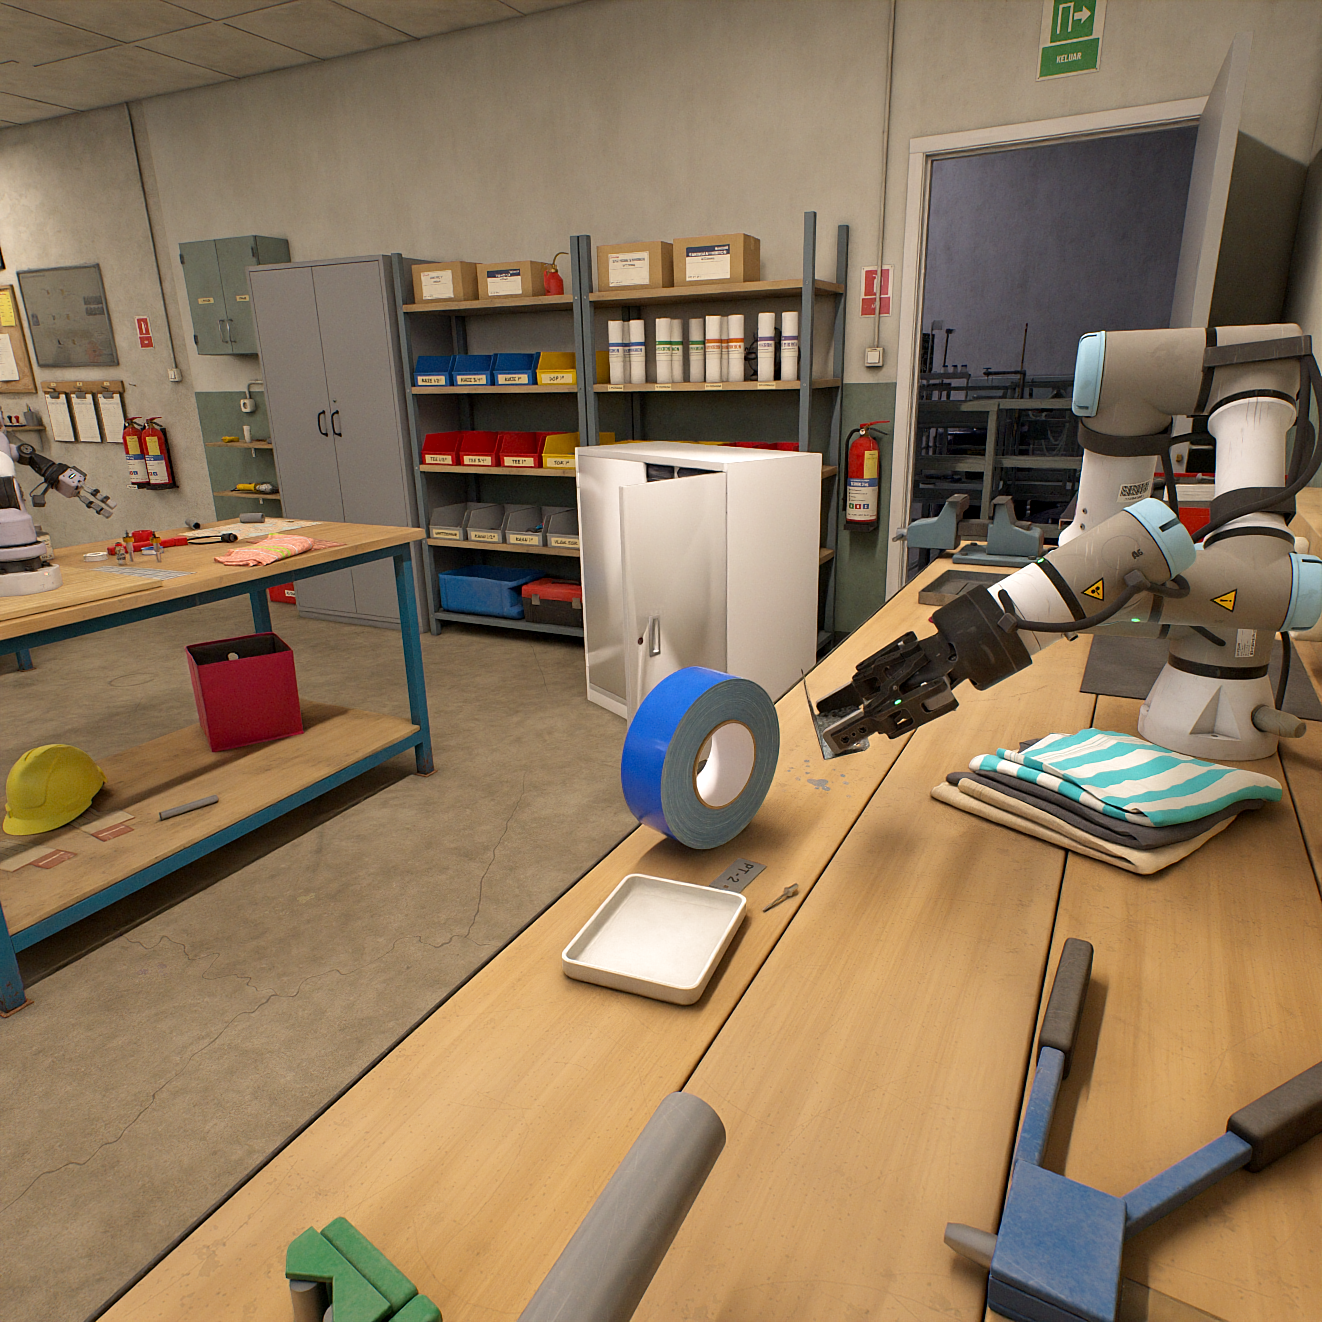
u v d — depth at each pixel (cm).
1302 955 64.0
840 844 80.4
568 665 420.0
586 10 395.5
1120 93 320.3
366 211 474.7
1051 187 1382.9
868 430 382.0
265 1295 42.2
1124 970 62.7
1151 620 77.8
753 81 372.7
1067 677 120.3
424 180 454.2
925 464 491.5
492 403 472.0
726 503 279.7
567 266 431.9
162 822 241.0
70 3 390.7
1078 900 70.9
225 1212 46.4
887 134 354.7
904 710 73.4
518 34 412.1
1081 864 75.9
